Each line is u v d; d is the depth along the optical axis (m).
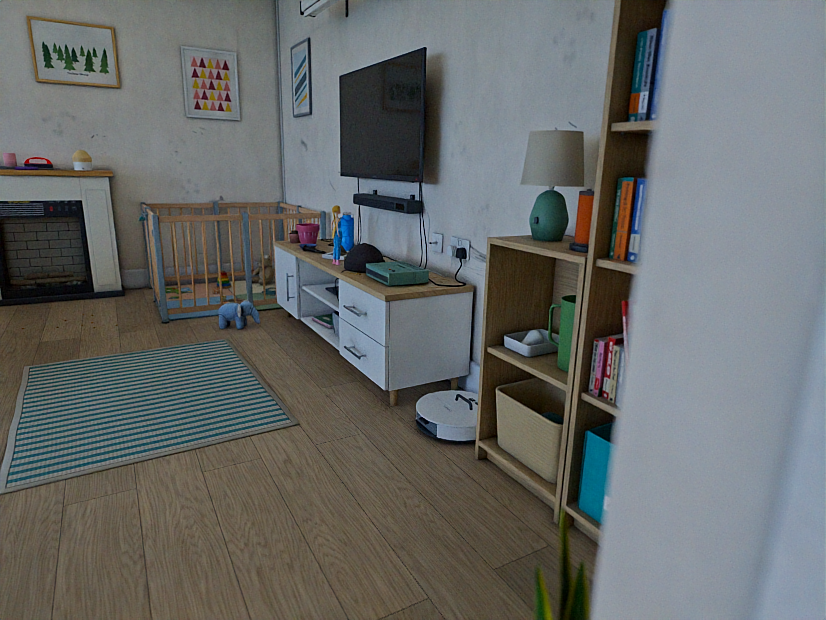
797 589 0.276
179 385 2.418
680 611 0.359
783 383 0.287
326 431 2.048
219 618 1.200
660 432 0.358
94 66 3.755
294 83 4.049
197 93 4.113
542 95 1.857
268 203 4.526
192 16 3.992
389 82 2.563
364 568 1.359
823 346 0.254
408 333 2.188
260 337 3.121
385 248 3.044
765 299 0.291
